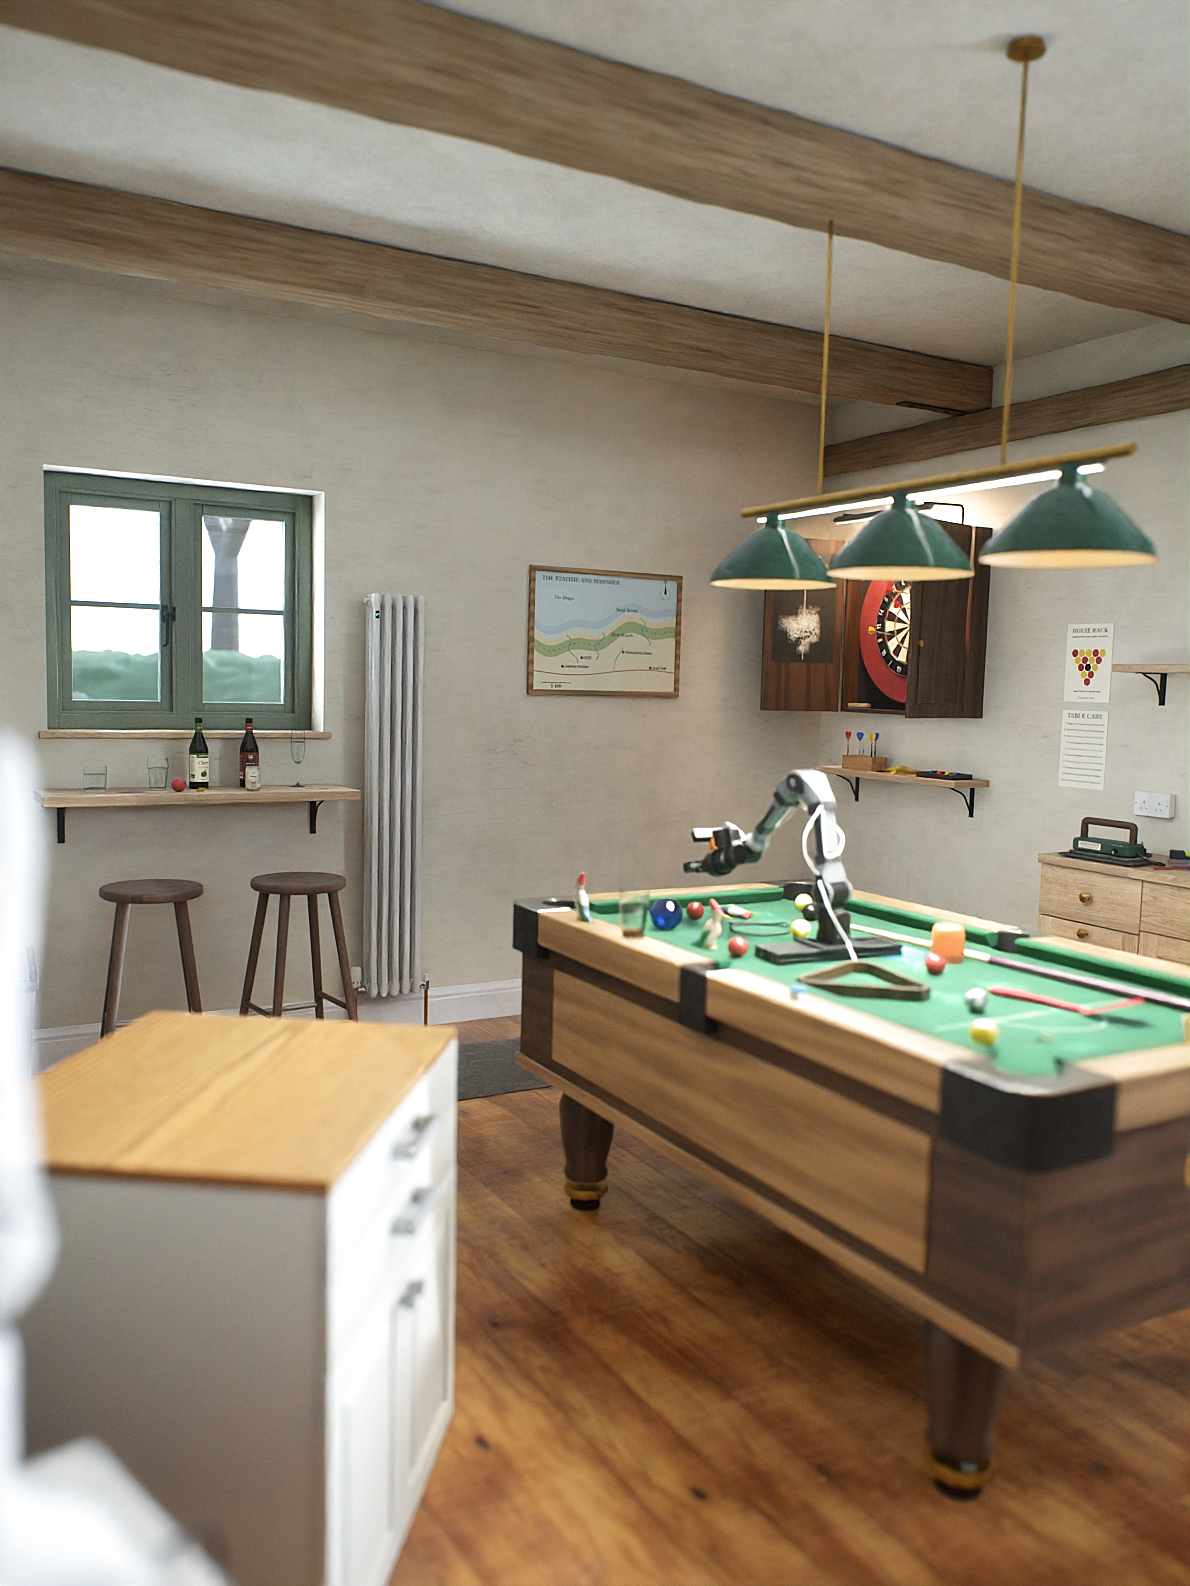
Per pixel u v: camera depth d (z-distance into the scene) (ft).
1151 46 8.557
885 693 18.858
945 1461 7.568
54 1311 5.738
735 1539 7.127
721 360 14.995
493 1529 7.159
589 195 11.451
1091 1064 7.062
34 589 14.521
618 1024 10.260
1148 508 15.118
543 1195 11.799
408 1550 6.969
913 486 9.534
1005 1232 6.806
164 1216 5.636
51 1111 6.321
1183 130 9.818
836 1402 8.517
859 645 19.499
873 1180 7.672
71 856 14.994
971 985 9.437
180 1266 5.650
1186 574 14.706
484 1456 7.827
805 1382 8.751
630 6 8.222
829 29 8.445
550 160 9.294
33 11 7.335
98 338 14.601
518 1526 7.189
